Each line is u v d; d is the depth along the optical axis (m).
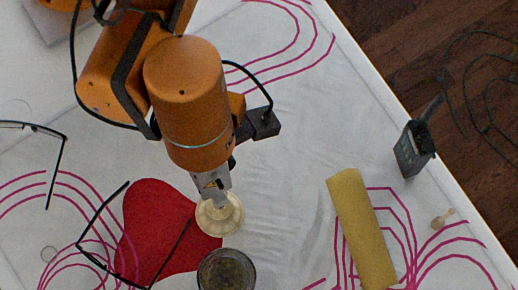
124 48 1.146
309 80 1.607
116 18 1.172
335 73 1.609
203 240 1.559
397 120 1.596
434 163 1.584
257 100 1.600
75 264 1.551
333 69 1.610
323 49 1.616
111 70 1.134
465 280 1.549
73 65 1.170
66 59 1.613
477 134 2.362
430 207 1.570
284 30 1.622
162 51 1.118
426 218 1.567
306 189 1.574
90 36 1.620
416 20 2.414
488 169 2.347
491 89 2.383
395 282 1.497
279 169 1.580
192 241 1.558
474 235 1.562
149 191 1.572
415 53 2.398
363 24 2.411
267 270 1.551
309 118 1.595
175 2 1.170
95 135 1.588
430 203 1.571
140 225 1.562
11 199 1.569
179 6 1.179
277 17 1.626
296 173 1.579
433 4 2.422
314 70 1.610
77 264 1.551
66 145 1.585
